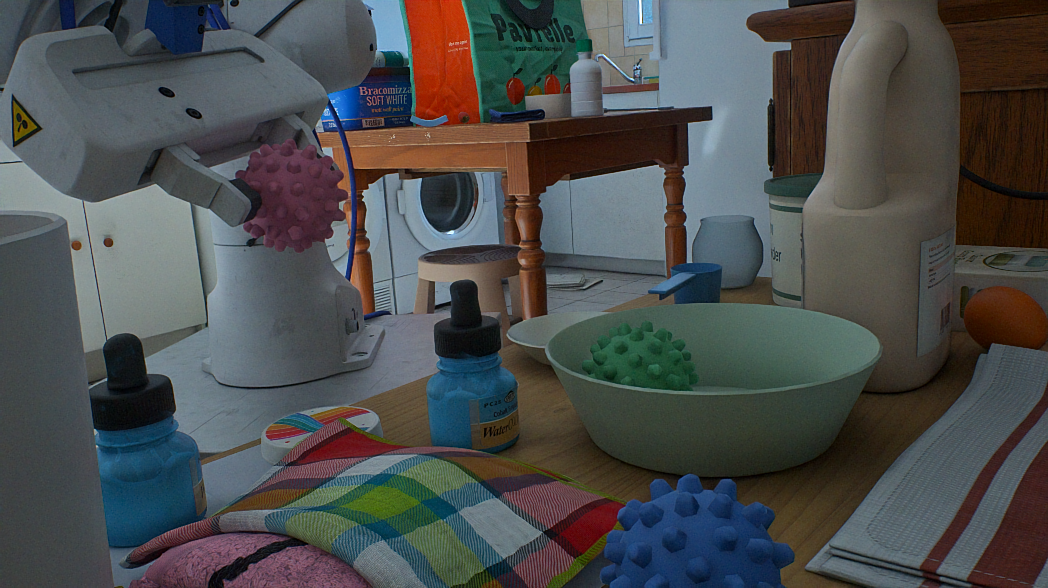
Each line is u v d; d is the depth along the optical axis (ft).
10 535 0.522
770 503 1.303
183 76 1.568
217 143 1.621
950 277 1.809
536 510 1.160
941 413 1.608
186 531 1.097
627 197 12.696
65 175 1.330
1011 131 2.557
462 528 1.066
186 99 1.518
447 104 6.289
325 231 1.588
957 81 1.766
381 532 0.988
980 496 1.237
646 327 1.539
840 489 1.333
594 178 13.006
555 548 1.100
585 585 1.110
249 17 2.660
